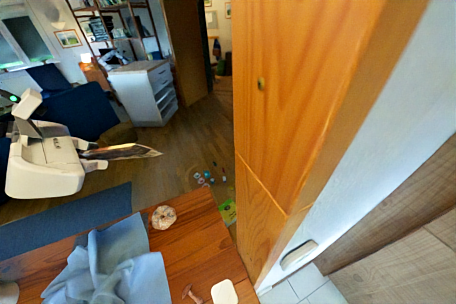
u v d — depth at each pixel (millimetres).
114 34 3110
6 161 1485
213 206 594
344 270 821
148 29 3315
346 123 78
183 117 2943
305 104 81
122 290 409
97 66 3917
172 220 539
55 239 1327
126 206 1552
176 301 391
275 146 119
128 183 1780
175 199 626
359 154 131
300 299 971
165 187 1722
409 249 504
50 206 1599
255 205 204
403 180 488
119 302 375
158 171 1914
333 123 73
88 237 521
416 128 165
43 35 3684
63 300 374
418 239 473
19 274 440
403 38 57
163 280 425
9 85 3839
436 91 123
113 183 1804
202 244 494
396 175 328
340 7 53
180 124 2750
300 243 312
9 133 230
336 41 58
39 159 202
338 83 63
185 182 1761
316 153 86
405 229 517
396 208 527
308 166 94
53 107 1764
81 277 399
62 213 1522
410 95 104
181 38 2623
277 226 161
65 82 3480
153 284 419
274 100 104
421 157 344
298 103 86
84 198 1649
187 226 541
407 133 160
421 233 461
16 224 1440
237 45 124
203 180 1765
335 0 54
